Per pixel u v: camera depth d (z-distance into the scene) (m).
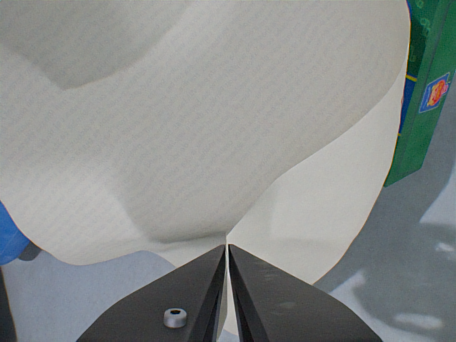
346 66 0.184
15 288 0.712
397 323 0.341
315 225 0.168
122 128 0.188
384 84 0.171
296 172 0.138
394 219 0.372
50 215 0.196
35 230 0.202
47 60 0.176
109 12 0.184
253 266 0.114
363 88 0.183
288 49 0.194
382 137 0.150
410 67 0.223
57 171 0.187
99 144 0.187
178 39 0.194
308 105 0.191
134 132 0.190
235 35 0.196
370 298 0.360
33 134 0.179
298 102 0.192
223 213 0.195
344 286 0.377
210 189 0.193
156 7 0.191
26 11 0.171
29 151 0.181
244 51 0.196
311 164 0.138
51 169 0.186
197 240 0.302
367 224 0.385
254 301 0.089
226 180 0.192
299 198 0.151
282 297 0.090
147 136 0.191
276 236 0.166
